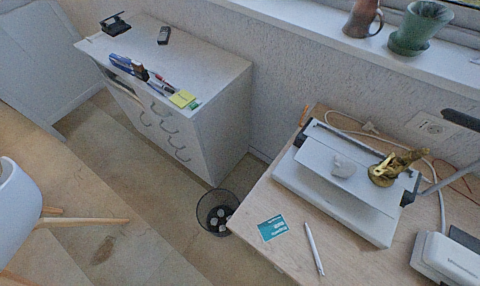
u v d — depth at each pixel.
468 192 0.651
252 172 1.500
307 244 0.568
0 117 1.762
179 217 1.327
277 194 0.644
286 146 0.739
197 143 0.931
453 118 0.429
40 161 1.539
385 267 0.539
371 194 0.552
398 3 0.666
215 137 1.015
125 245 1.236
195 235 1.269
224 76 0.879
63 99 1.491
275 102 1.040
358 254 0.555
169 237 1.262
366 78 0.686
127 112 1.378
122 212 1.341
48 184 1.442
